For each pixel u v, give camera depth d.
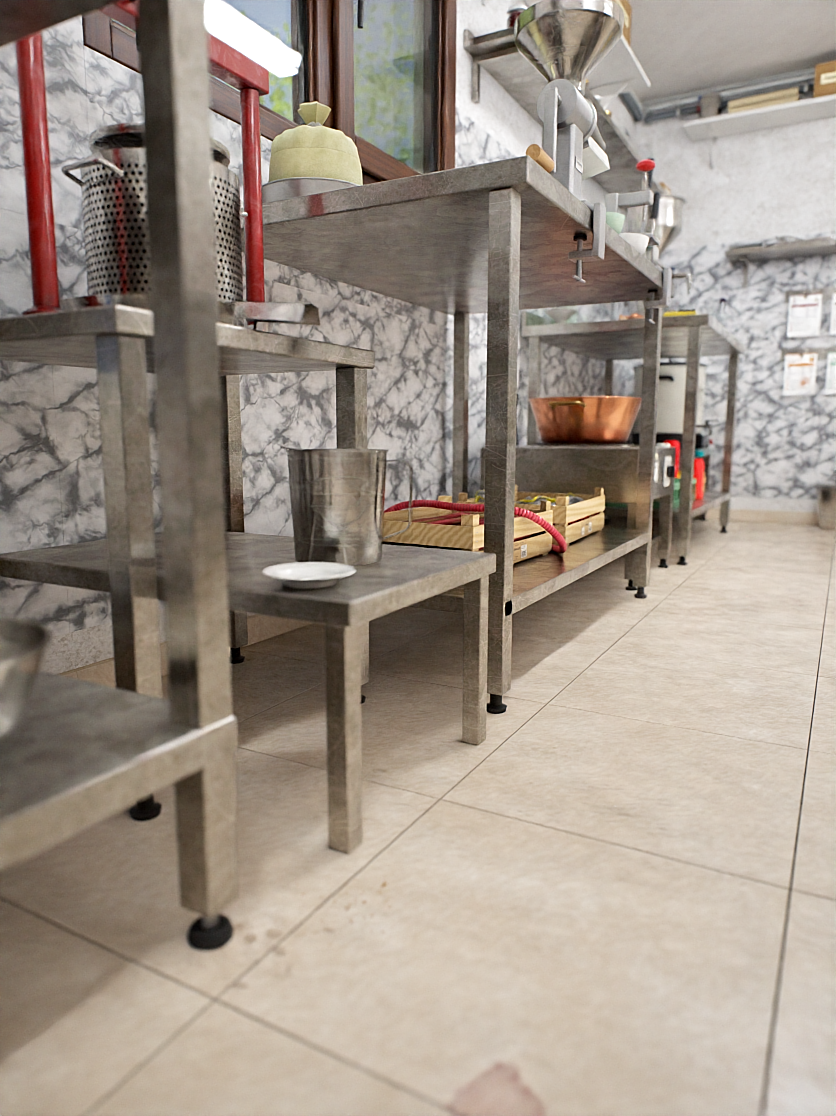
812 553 3.156
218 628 0.690
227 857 0.724
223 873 0.721
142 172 1.035
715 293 4.239
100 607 1.399
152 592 0.937
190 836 0.708
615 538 2.096
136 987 0.674
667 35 3.571
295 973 0.692
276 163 1.454
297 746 1.196
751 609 2.140
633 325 2.819
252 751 1.176
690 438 2.784
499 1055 0.601
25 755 0.627
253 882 0.832
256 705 1.376
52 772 0.595
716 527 4.037
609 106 3.850
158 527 1.504
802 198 3.983
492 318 1.241
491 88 2.658
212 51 1.184
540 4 1.378
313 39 1.818
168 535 0.671
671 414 4.004
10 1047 0.608
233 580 0.952
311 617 0.860
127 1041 0.614
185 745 0.663
